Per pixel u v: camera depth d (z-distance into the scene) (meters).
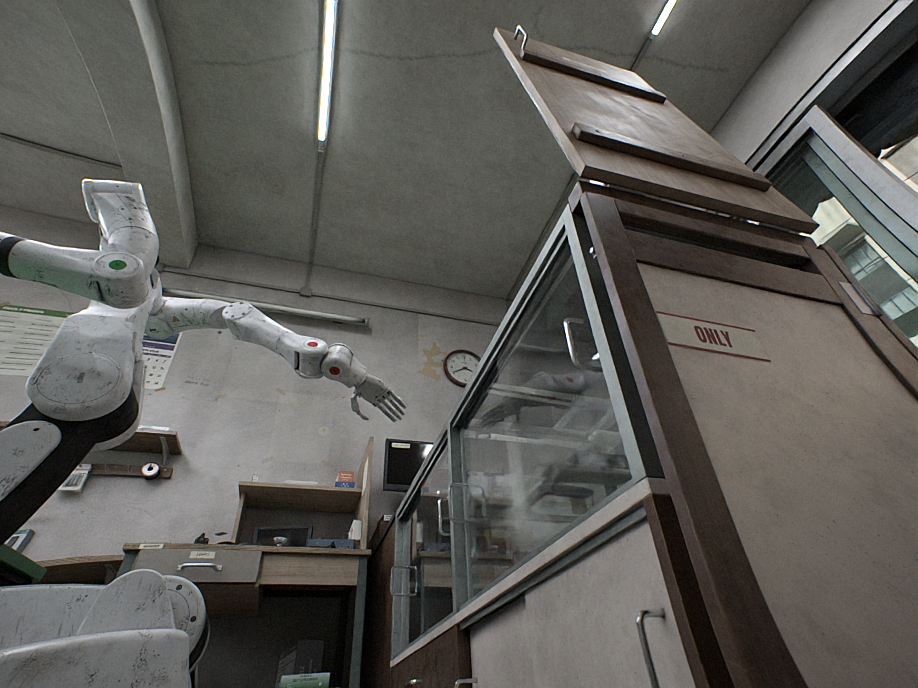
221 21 2.397
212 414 2.733
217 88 2.620
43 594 0.881
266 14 2.376
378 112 2.755
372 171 3.034
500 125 2.846
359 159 2.968
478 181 3.122
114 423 1.148
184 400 2.733
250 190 3.098
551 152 2.994
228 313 1.539
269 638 2.219
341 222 3.316
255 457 2.663
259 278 3.373
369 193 3.152
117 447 2.461
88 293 1.071
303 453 2.750
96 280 1.043
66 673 0.762
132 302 1.103
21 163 2.945
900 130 2.608
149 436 2.396
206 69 2.550
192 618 0.905
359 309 3.468
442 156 2.978
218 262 3.352
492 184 3.144
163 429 2.611
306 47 2.486
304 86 2.629
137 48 2.258
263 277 3.388
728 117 2.824
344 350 1.470
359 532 2.202
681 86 2.728
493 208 3.285
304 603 2.334
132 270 1.067
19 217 3.127
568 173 3.111
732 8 2.473
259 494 2.368
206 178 3.020
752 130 2.643
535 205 3.285
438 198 3.204
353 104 2.714
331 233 3.383
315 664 1.960
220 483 2.536
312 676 1.771
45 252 1.041
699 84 2.726
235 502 2.504
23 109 2.730
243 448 2.673
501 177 3.108
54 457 1.038
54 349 1.113
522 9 2.402
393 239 3.446
